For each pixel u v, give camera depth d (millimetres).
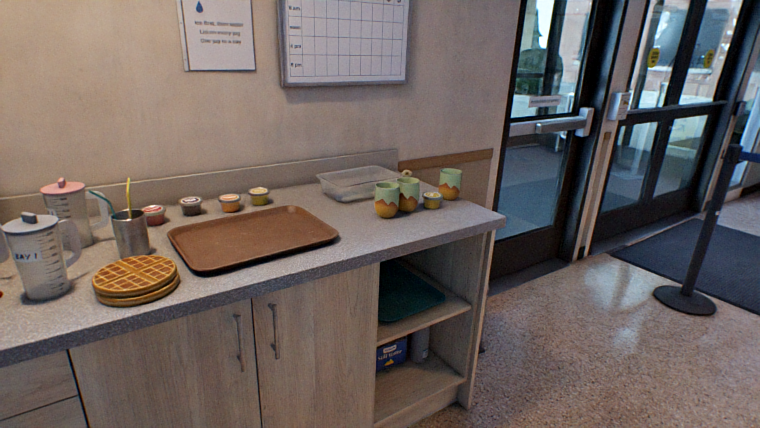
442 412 1902
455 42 2025
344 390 1448
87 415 1004
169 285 1026
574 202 3122
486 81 2211
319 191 1749
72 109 1318
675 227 3971
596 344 2374
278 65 1613
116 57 1336
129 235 1145
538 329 2482
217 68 1499
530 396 2006
